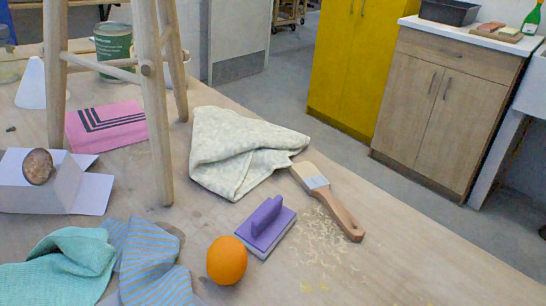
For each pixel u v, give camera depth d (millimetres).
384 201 649
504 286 509
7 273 416
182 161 691
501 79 1816
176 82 752
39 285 419
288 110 3095
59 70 593
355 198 648
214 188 608
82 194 560
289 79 3758
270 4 3650
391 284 491
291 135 763
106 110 826
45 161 479
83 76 995
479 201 2130
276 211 555
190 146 741
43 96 815
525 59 1762
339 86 2717
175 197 600
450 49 1955
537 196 2314
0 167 505
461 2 2284
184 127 806
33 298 403
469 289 498
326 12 2626
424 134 2193
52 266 442
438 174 2194
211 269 439
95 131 742
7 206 518
